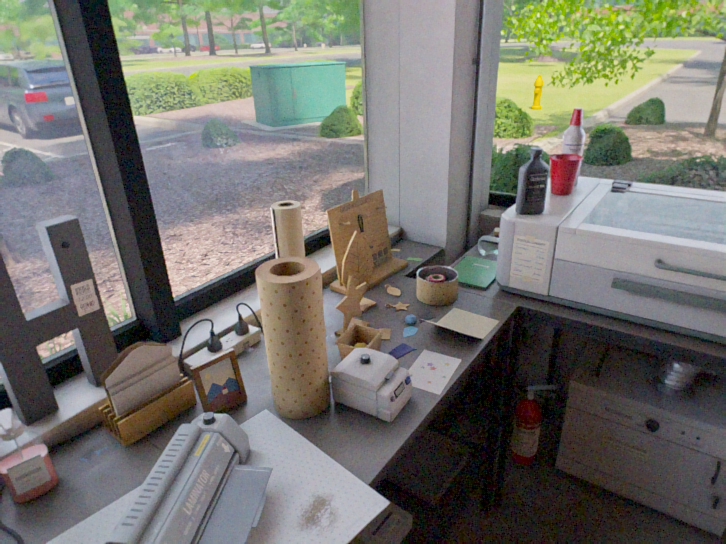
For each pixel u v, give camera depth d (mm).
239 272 1520
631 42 7369
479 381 2295
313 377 1023
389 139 1873
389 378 1038
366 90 1852
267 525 821
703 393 1692
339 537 796
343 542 788
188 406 1097
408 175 1883
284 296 928
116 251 1199
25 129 10248
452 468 1647
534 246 1414
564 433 1881
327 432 1016
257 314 1408
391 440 989
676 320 1268
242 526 775
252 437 1006
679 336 1289
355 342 1292
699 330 1246
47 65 10118
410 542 1414
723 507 1632
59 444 1004
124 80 1026
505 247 1466
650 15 6417
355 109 11406
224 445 896
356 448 973
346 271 1397
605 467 1833
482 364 2406
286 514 839
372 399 1031
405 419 1043
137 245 1135
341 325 1398
